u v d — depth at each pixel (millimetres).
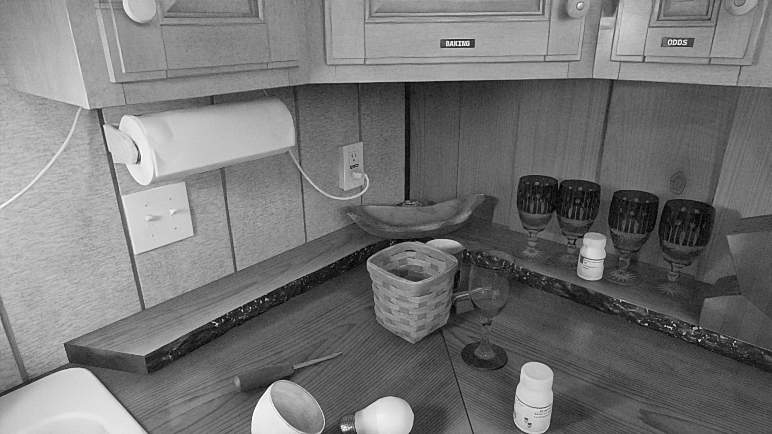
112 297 887
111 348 824
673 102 973
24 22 581
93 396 757
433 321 890
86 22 495
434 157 1400
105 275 868
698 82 667
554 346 880
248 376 763
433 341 898
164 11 541
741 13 581
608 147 1079
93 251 843
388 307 883
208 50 578
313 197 1204
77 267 830
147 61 529
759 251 771
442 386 786
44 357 824
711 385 781
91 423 723
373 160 1341
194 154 801
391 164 1404
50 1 509
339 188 1265
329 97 1167
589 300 993
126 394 777
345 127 1231
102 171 824
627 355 854
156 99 566
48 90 594
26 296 782
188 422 721
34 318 798
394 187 1440
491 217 1332
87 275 845
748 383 785
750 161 903
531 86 1135
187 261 984
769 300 780
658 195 1040
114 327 882
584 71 751
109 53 505
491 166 1287
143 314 921
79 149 791
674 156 999
